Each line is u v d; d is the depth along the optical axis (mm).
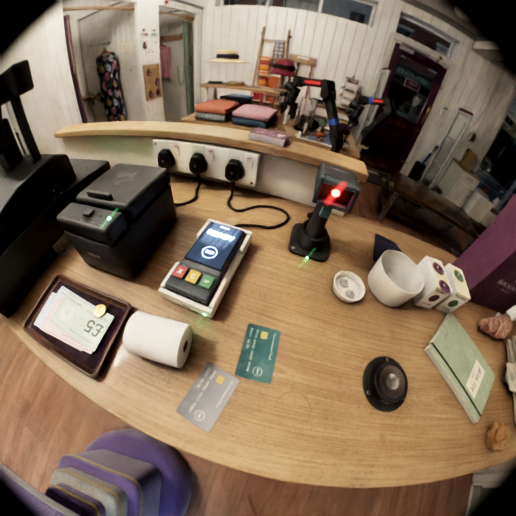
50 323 269
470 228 1665
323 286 392
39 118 1145
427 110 2051
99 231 255
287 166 479
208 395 259
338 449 224
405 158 2789
